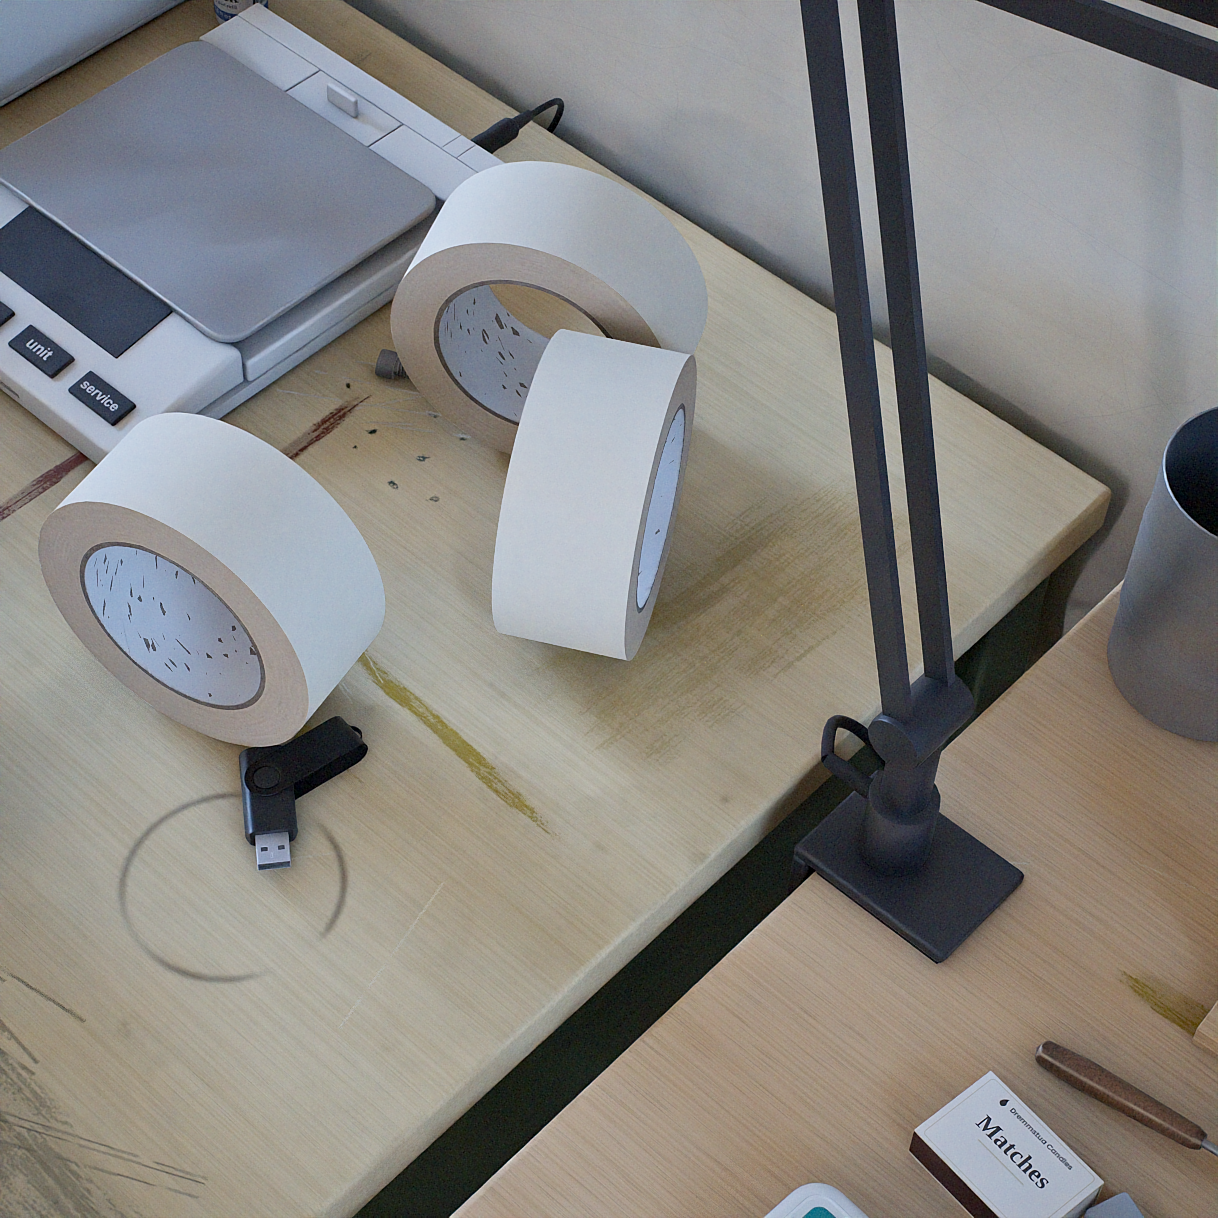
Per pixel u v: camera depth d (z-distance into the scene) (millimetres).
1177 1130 860
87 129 1129
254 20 1190
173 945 906
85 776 951
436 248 991
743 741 973
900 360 790
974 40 1003
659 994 1044
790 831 1055
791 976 908
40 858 927
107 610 948
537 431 917
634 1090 877
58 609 1001
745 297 1128
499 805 950
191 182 1109
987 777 967
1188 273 995
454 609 1009
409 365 1041
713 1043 889
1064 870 941
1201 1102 882
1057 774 969
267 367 1068
